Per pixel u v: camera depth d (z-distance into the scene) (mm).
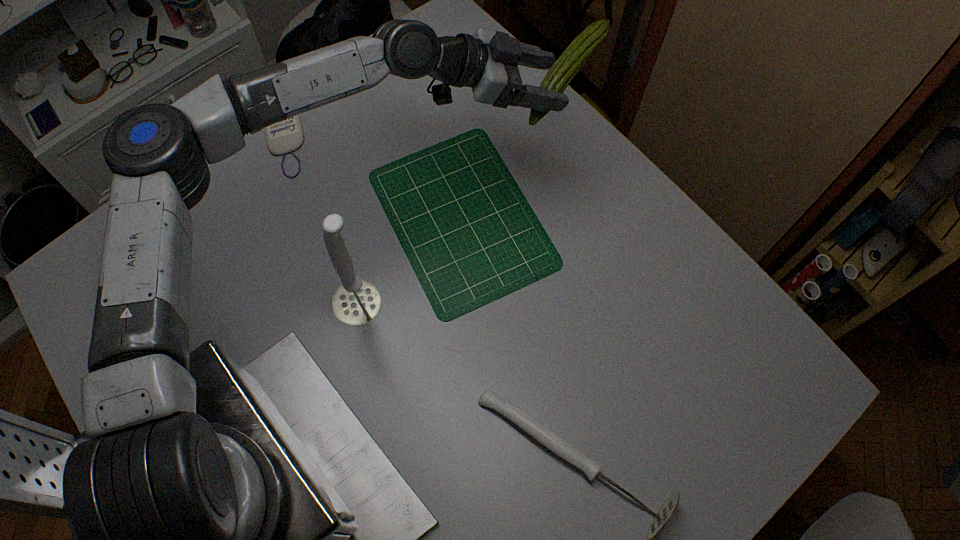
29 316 995
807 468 913
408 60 772
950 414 1740
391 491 883
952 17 751
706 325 1003
